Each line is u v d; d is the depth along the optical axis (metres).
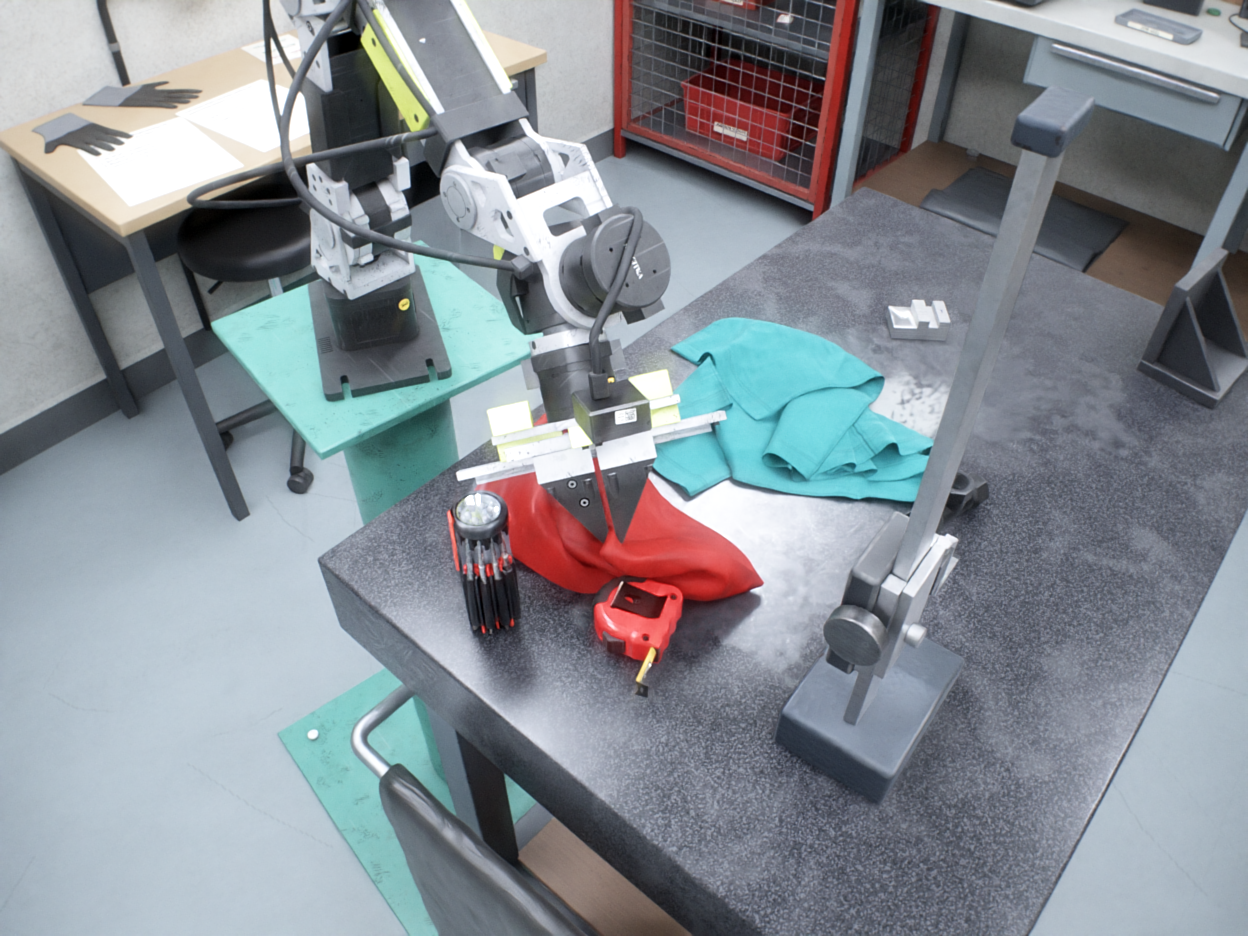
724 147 3.117
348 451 1.057
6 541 1.965
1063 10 2.034
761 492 0.852
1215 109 1.868
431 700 0.780
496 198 0.620
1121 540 0.816
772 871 0.603
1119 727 0.681
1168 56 1.865
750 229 2.944
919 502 0.486
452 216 0.670
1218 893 1.459
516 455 0.681
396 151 0.834
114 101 1.830
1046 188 0.371
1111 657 0.726
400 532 0.810
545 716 0.684
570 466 0.686
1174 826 1.546
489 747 0.742
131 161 1.639
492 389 2.358
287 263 1.789
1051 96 0.354
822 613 0.755
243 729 1.660
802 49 2.615
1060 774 0.653
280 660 1.769
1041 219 0.391
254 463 2.154
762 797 0.641
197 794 1.566
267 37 0.759
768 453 0.871
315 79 0.752
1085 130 2.716
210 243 1.794
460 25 0.660
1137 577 0.785
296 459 2.053
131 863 1.473
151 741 1.635
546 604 0.758
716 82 3.243
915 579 0.526
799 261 1.135
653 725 0.680
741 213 3.017
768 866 0.605
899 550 0.515
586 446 0.677
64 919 1.401
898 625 0.538
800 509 0.838
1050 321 1.056
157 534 1.991
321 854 1.499
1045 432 0.918
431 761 1.608
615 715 0.686
